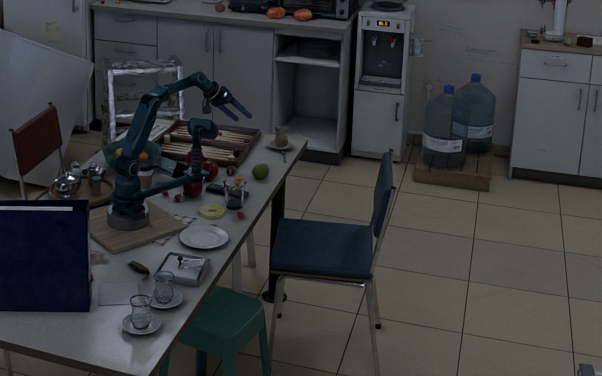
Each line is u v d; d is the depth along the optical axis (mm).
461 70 5552
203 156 3477
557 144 5038
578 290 3943
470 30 5484
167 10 5560
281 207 3789
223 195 3241
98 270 2687
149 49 5639
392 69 5428
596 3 5185
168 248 2834
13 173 4834
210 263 2721
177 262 2705
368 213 4753
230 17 5391
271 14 5337
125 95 5043
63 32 5726
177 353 3476
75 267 2421
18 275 2422
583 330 3620
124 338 2331
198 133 2565
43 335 2335
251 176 3416
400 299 3887
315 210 4787
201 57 5521
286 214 4737
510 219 4675
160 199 3200
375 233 3169
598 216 4698
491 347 3514
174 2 5798
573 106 4965
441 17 5533
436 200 4917
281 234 3491
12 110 4942
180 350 3497
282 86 5627
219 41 5456
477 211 4775
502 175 5266
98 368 2208
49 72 4895
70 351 2266
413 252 4319
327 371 3366
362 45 5418
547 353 3464
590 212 4749
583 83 4931
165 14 5524
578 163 5015
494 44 5447
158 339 2329
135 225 2919
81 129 5901
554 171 5073
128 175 2911
